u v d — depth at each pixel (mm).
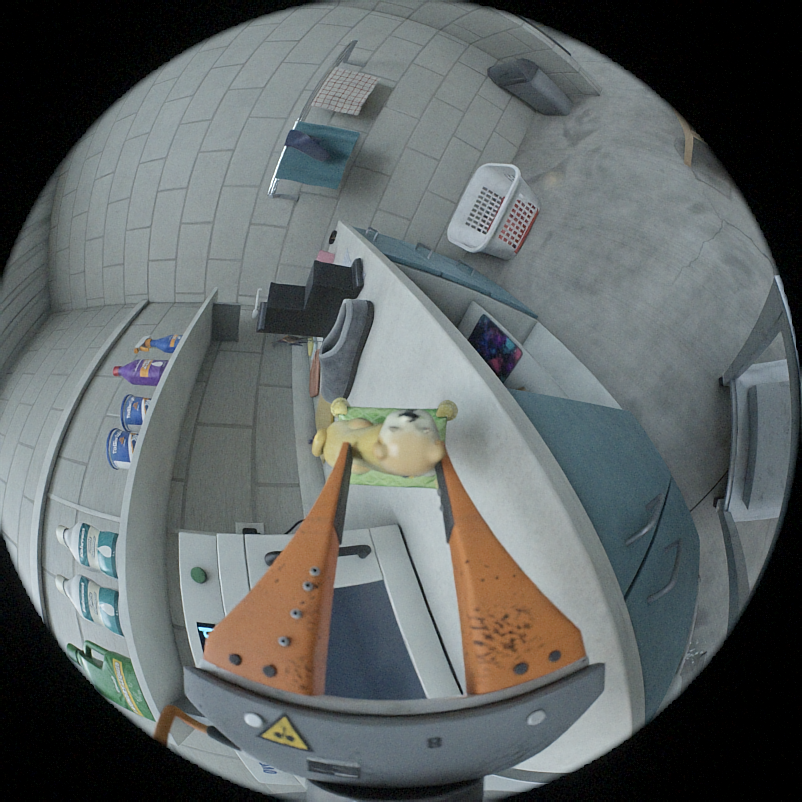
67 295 571
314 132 659
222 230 1015
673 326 487
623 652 60
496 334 741
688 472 419
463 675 192
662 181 267
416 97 670
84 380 529
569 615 121
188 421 742
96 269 665
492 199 1278
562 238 900
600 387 733
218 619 184
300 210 1106
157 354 866
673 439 501
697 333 387
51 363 421
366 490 491
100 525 331
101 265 678
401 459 103
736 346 212
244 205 964
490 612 62
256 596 65
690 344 425
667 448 522
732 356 238
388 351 439
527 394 309
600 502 204
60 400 410
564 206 835
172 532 472
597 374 827
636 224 517
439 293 796
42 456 235
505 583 71
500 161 1056
